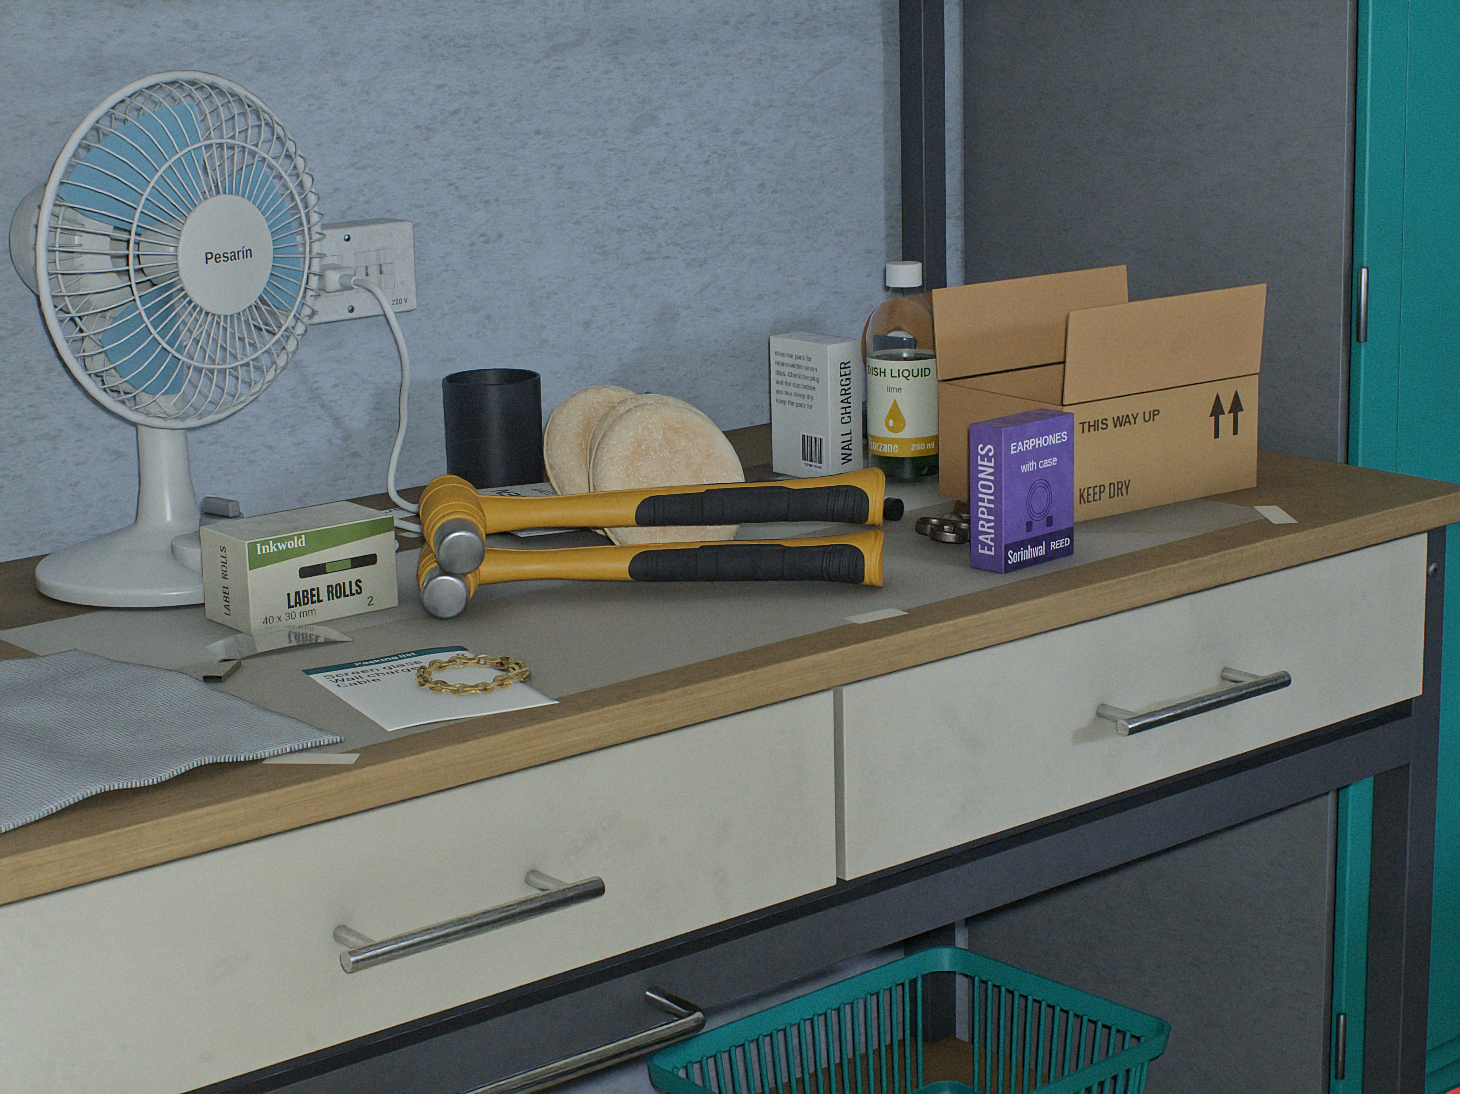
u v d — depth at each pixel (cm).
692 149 233.2
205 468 208.2
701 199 234.7
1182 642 191.8
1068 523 191.1
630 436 187.9
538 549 197.6
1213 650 194.1
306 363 212.4
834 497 183.0
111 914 140.9
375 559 180.9
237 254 182.0
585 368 229.7
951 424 209.7
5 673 166.6
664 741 162.9
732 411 240.7
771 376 220.2
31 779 145.1
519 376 215.8
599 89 226.0
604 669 166.4
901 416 214.4
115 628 178.8
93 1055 141.5
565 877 159.8
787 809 170.2
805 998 238.2
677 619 177.5
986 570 188.2
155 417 184.1
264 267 184.1
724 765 166.3
